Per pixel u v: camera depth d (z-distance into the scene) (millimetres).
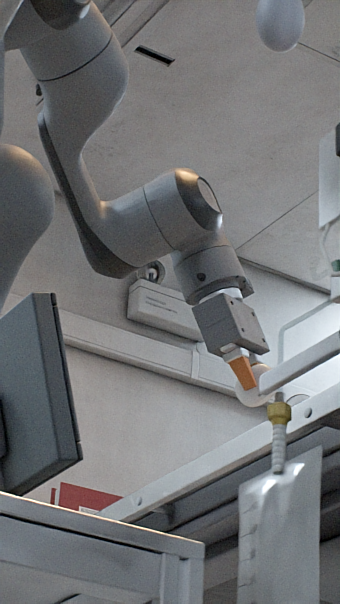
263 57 4144
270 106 4359
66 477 4455
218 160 4642
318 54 4110
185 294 1853
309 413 1204
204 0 3931
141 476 4611
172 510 1440
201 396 4878
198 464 1347
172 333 4918
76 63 1631
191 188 1775
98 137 4561
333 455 1231
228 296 1809
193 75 4240
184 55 4156
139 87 4309
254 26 4019
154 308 4808
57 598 1259
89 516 1097
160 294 4847
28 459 1579
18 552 1054
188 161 4657
